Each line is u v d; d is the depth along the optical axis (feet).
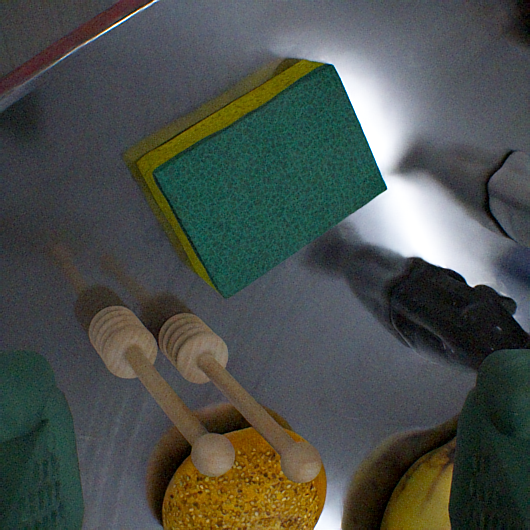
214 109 1.023
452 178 1.213
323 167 1.024
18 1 3.128
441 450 1.321
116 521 1.134
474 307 1.105
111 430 1.089
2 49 3.160
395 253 1.206
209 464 0.734
